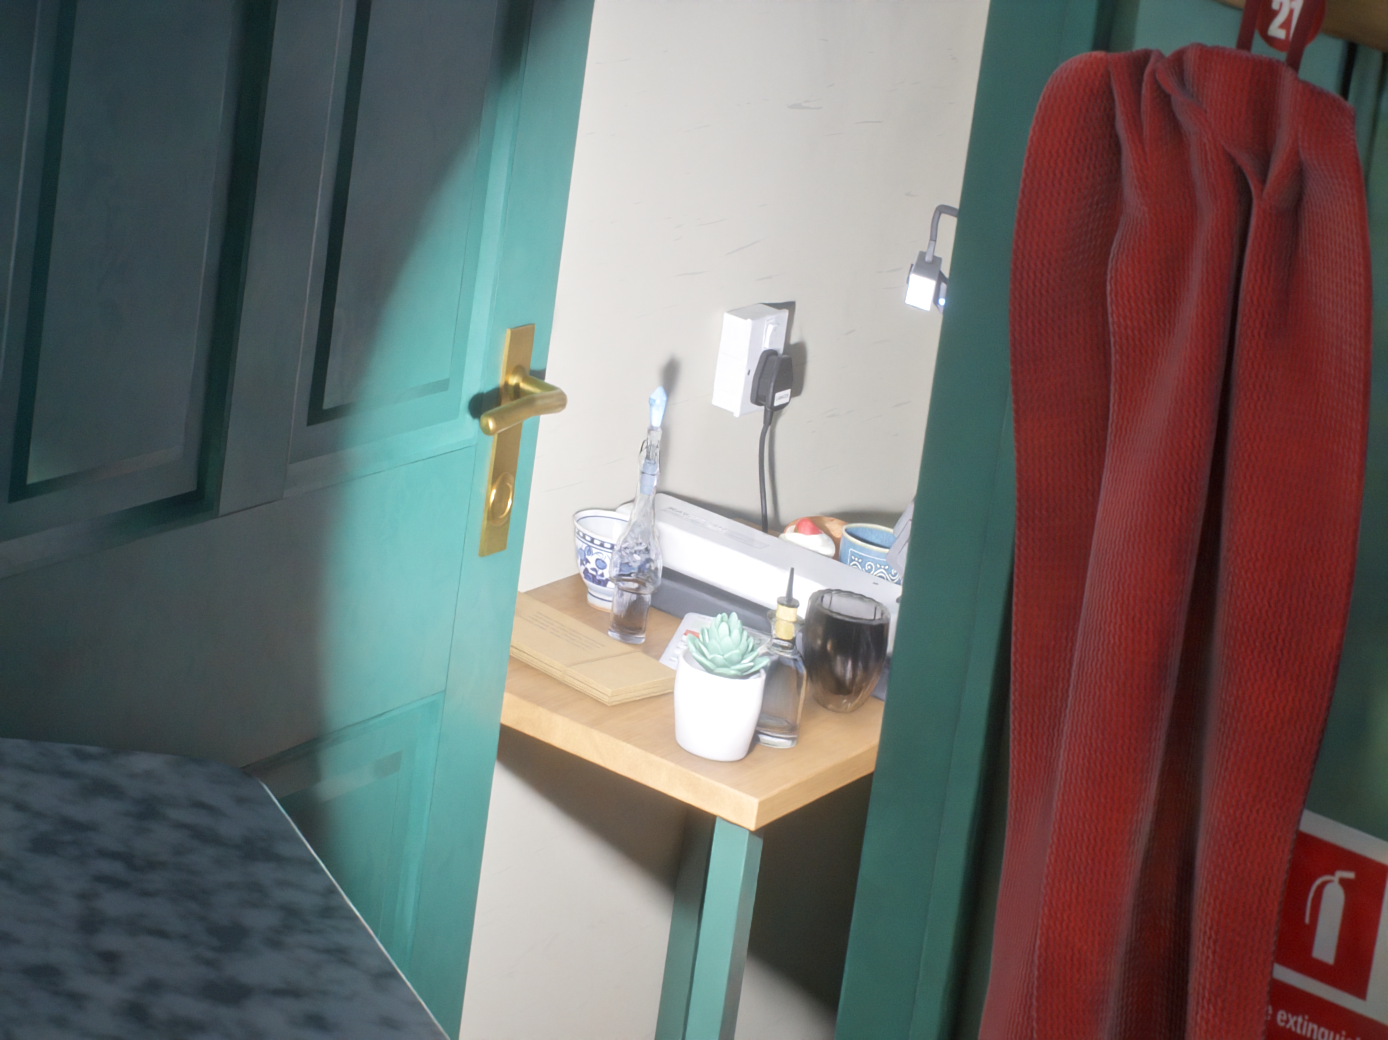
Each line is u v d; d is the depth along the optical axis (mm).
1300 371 1981
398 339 3320
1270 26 1992
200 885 2481
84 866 2472
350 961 2422
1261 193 1964
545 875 4191
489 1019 4148
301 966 2400
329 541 3281
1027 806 2089
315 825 3368
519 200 3435
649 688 3792
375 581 3359
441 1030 2357
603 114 3956
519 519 3555
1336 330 1966
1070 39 2086
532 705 3712
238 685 3205
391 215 3269
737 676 3655
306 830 3357
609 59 3943
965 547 2153
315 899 2498
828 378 4547
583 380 4035
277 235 3117
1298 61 1971
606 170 3985
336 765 3390
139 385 3006
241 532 3161
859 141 4486
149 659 3085
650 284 4119
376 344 3291
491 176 3407
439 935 3587
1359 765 2076
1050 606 2076
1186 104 1979
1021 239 2020
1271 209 1965
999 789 2183
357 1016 2351
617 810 4307
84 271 2914
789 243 4384
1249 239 1971
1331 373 1973
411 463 3370
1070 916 2029
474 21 3320
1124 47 2102
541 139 3447
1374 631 2064
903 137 4587
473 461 3461
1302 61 2052
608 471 4124
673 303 4173
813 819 4771
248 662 3211
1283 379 1982
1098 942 2030
